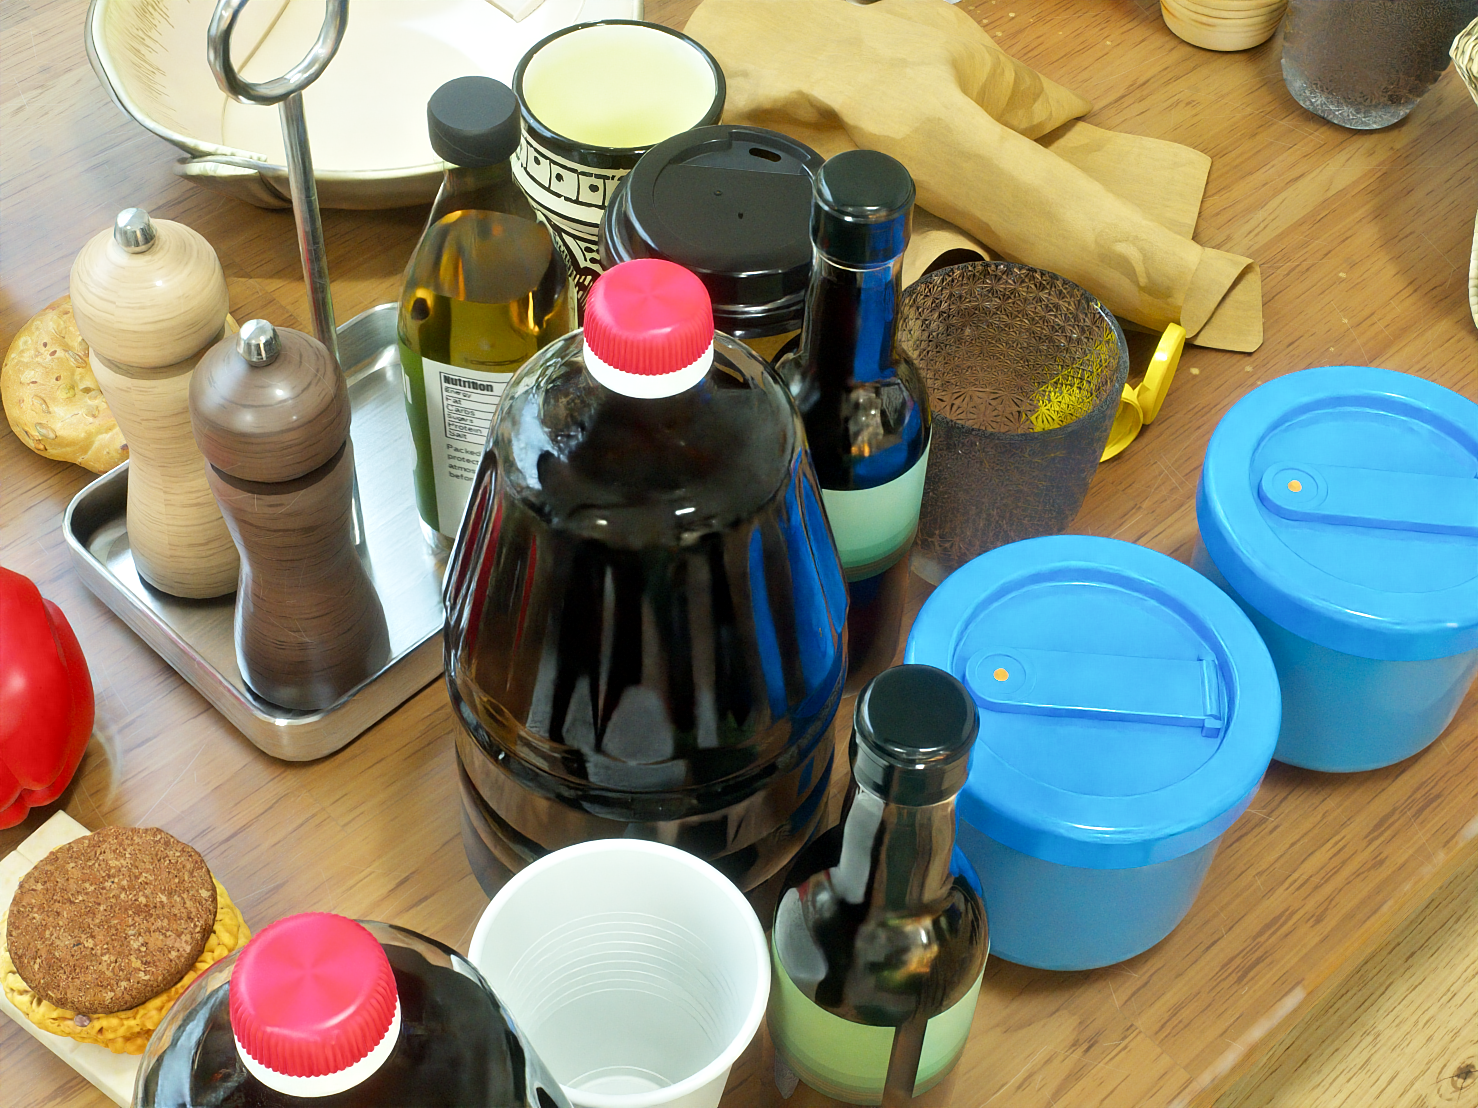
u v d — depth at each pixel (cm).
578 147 81.5
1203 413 90.1
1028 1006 73.0
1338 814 78.2
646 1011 68.5
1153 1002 73.3
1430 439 76.9
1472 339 93.4
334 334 75.6
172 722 78.8
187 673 78.7
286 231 94.9
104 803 76.6
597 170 82.1
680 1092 58.6
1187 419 89.9
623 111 88.7
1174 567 71.8
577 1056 69.6
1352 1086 103.9
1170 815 65.8
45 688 72.2
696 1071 68.6
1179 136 100.9
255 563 73.7
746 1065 71.3
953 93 88.4
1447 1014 106.5
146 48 95.2
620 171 82.0
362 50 101.6
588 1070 70.4
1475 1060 105.0
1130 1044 72.3
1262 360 92.1
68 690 73.4
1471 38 88.5
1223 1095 103.4
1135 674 69.4
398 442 87.0
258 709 75.9
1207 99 102.6
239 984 44.5
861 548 73.3
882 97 89.3
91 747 78.0
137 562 81.6
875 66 90.3
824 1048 61.2
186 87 96.0
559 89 87.1
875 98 89.4
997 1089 71.1
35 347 85.6
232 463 69.1
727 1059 59.2
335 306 92.1
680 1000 67.3
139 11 95.7
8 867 74.1
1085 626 71.2
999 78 94.4
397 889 74.9
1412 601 71.3
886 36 92.7
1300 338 93.0
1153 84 103.2
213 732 78.6
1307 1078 104.1
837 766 78.7
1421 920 109.7
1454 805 78.6
